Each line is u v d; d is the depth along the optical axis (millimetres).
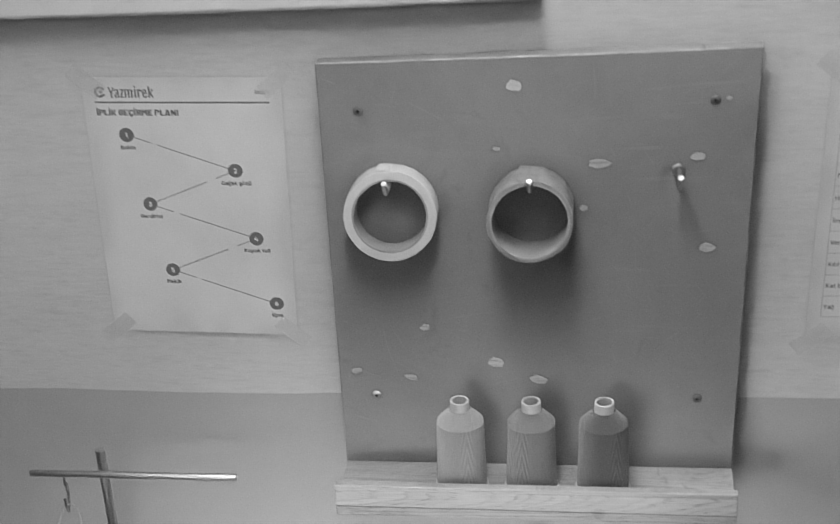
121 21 1644
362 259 1709
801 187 1616
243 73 1651
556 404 1765
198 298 1804
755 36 1543
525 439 1714
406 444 1828
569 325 1709
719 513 1698
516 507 1739
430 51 1604
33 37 1671
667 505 1704
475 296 1710
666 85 1552
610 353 1719
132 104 1690
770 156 1604
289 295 1782
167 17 1633
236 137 1690
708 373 1712
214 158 1707
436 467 1824
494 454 1815
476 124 1606
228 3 1583
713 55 1529
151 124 1699
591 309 1695
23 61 1687
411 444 1827
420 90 1597
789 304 1686
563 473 1791
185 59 1654
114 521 1881
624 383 1736
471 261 1688
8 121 1728
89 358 1876
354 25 1604
